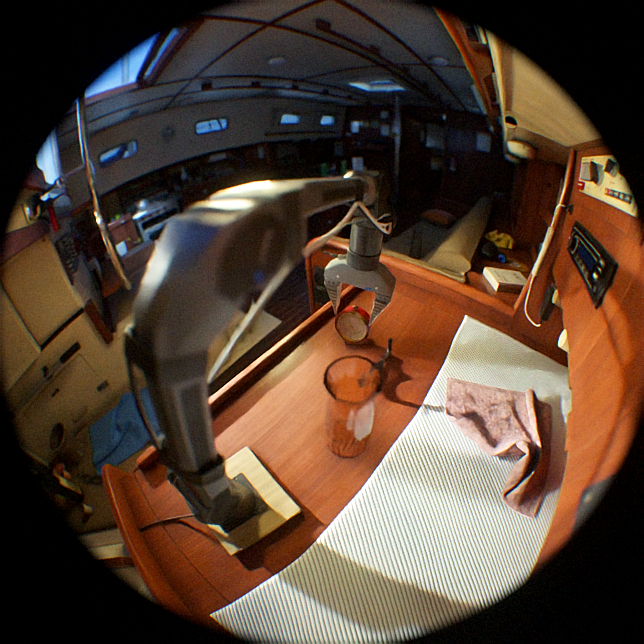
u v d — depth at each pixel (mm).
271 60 905
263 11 318
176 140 1720
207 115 1770
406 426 410
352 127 3398
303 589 186
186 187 2033
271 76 1310
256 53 774
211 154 2411
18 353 310
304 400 468
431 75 1099
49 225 378
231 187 2470
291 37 621
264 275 158
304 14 385
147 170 1686
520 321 550
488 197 1716
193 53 530
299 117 2708
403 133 3335
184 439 151
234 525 262
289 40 658
